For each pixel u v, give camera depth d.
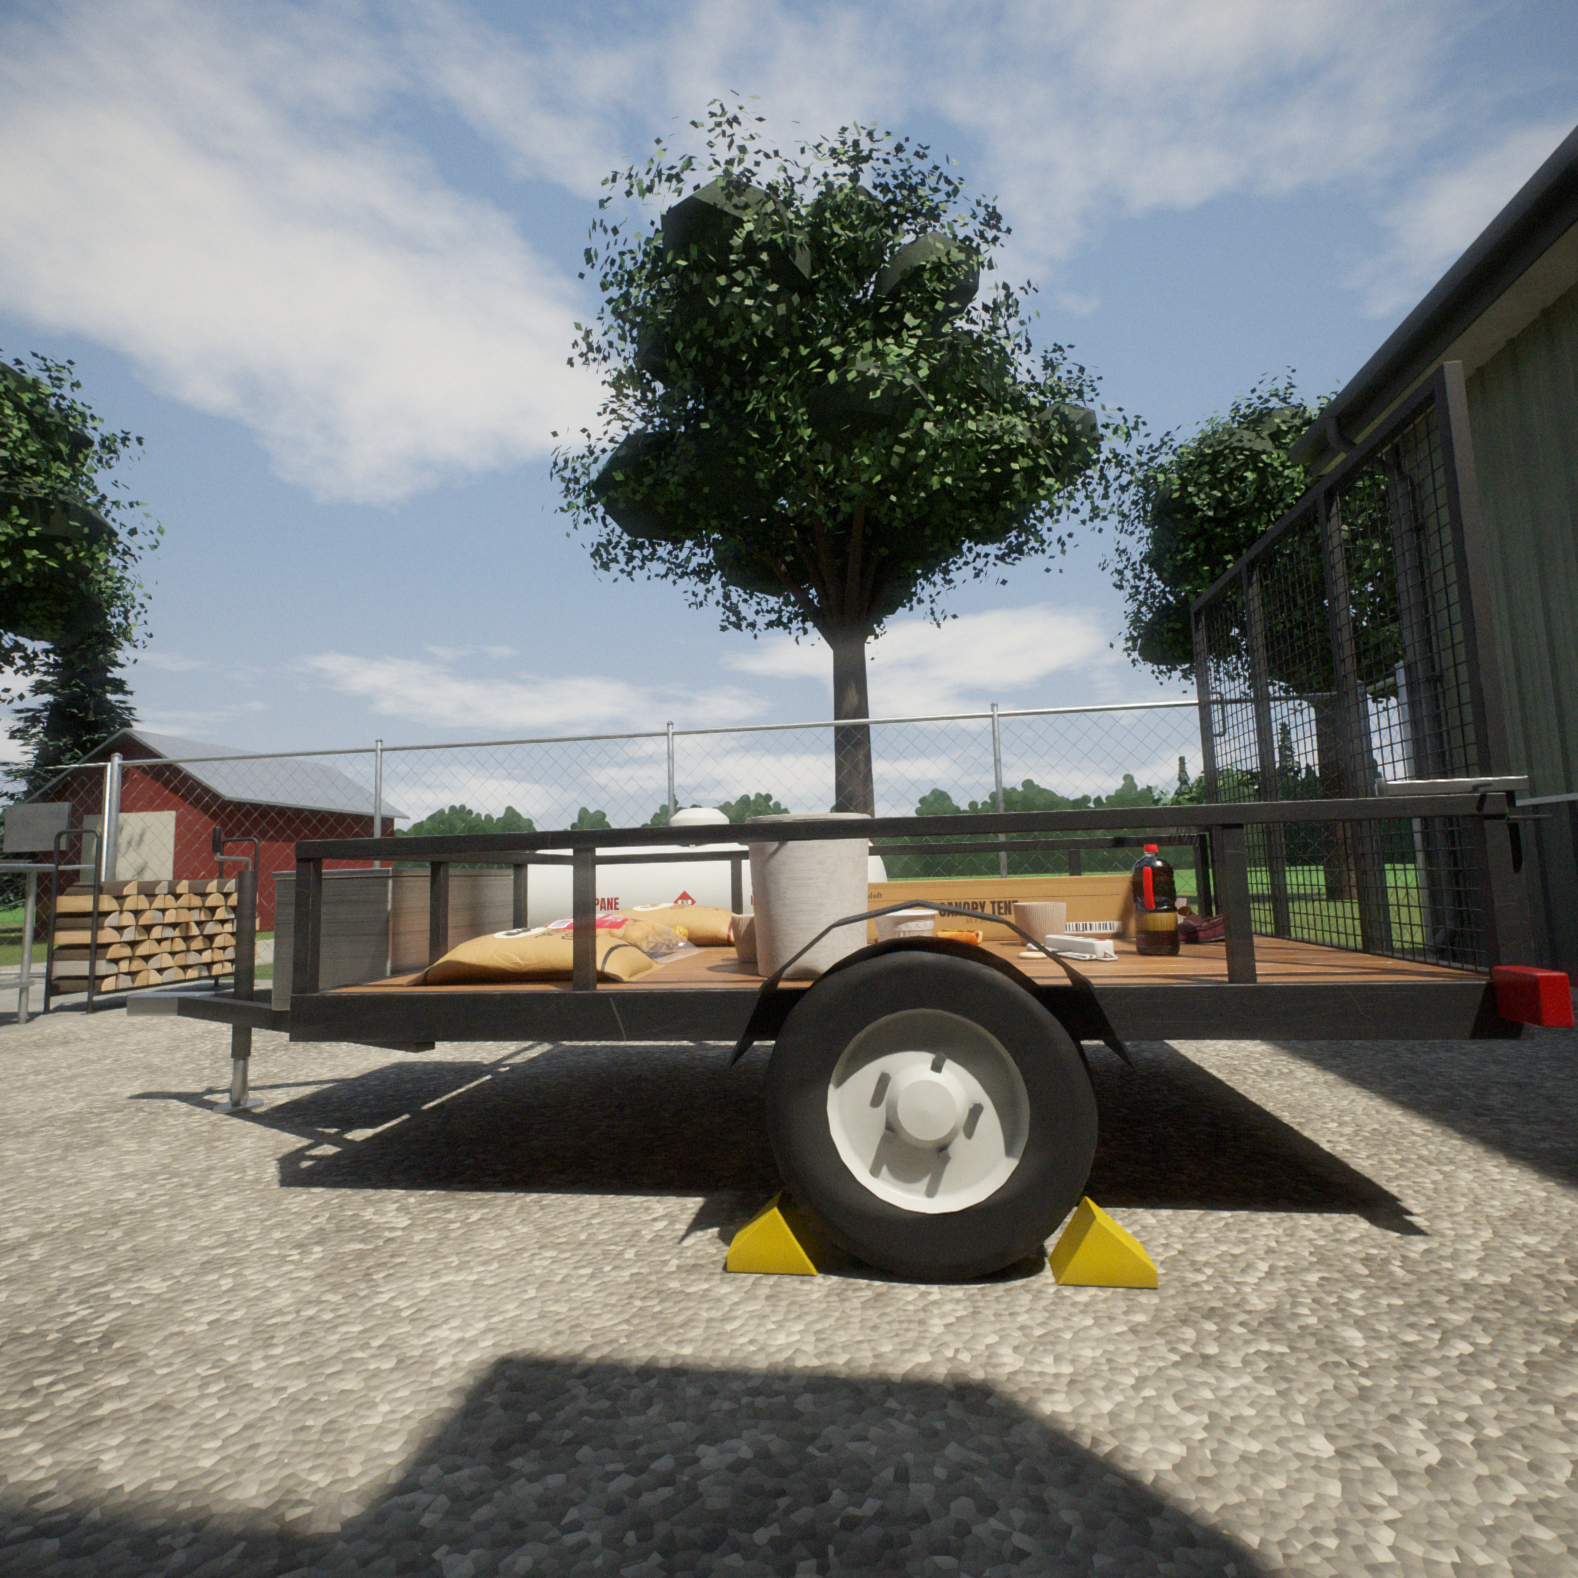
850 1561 0.832
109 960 5.156
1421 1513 0.871
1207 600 2.954
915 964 1.425
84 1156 2.216
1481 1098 2.362
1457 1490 0.901
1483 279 3.813
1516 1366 1.117
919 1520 0.882
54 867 4.770
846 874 1.865
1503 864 1.500
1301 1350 1.169
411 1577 0.829
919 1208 1.409
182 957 5.559
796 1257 1.434
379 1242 1.619
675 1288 1.401
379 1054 3.472
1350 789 2.049
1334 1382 1.095
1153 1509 0.887
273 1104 2.702
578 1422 1.059
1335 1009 1.512
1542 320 3.891
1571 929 3.901
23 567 11.651
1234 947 1.552
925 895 2.730
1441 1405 1.042
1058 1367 1.146
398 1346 1.248
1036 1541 0.850
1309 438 5.271
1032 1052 1.385
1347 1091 2.475
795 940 1.837
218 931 5.862
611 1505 0.916
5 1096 2.925
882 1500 0.912
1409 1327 1.218
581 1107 2.554
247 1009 2.419
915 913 1.918
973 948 1.442
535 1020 1.730
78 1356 1.247
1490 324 3.993
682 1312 1.322
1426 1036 1.486
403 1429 1.056
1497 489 4.253
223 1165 2.108
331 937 2.293
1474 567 1.591
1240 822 1.567
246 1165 2.102
